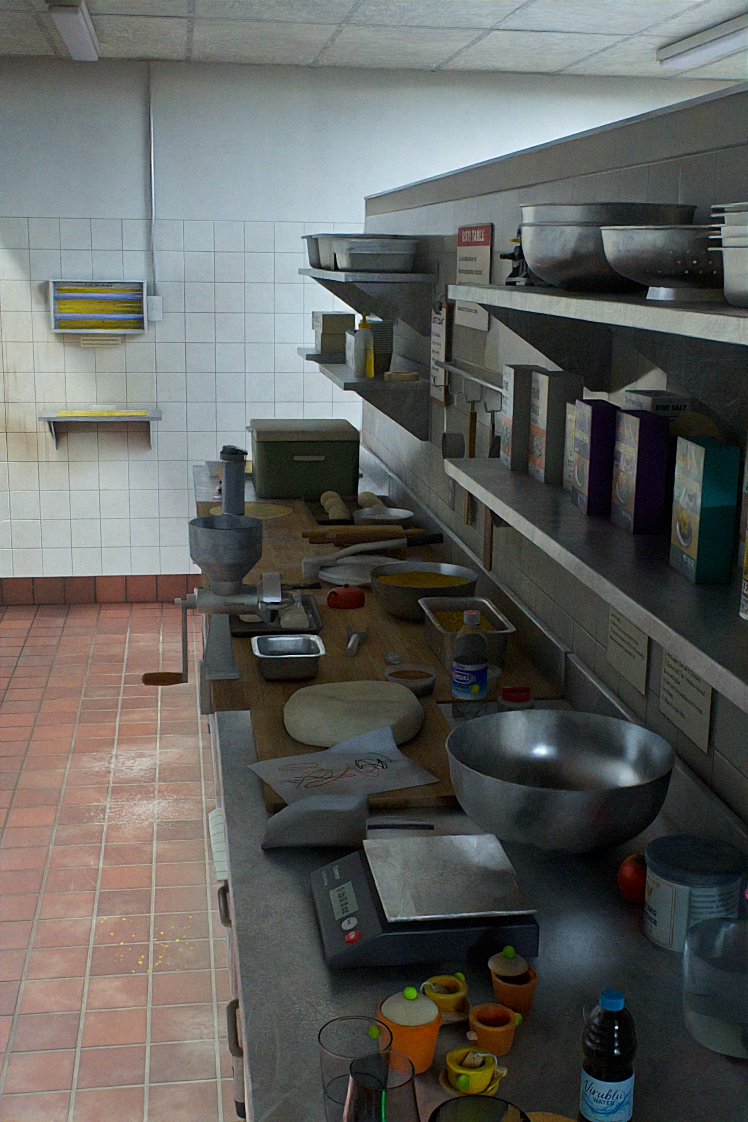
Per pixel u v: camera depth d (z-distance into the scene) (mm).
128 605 7042
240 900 1928
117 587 7068
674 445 1960
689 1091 1499
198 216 6708
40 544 6959
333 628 3346
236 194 6711
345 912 1810
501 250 3399
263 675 2920
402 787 2292
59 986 3376
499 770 2285
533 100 6818
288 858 2065
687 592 1608
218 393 6918
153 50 6169
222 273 6787
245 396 6941
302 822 2064
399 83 6705
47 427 6832
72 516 6951
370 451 5697
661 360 1797
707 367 1809
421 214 4484
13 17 5357
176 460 6964
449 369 3796
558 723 2309
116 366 6814
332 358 5476
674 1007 1668
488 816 2034
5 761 4862
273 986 1703
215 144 6644
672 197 2229
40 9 5163
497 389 3233
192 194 6681
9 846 4167
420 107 6745
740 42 5212
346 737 2455
